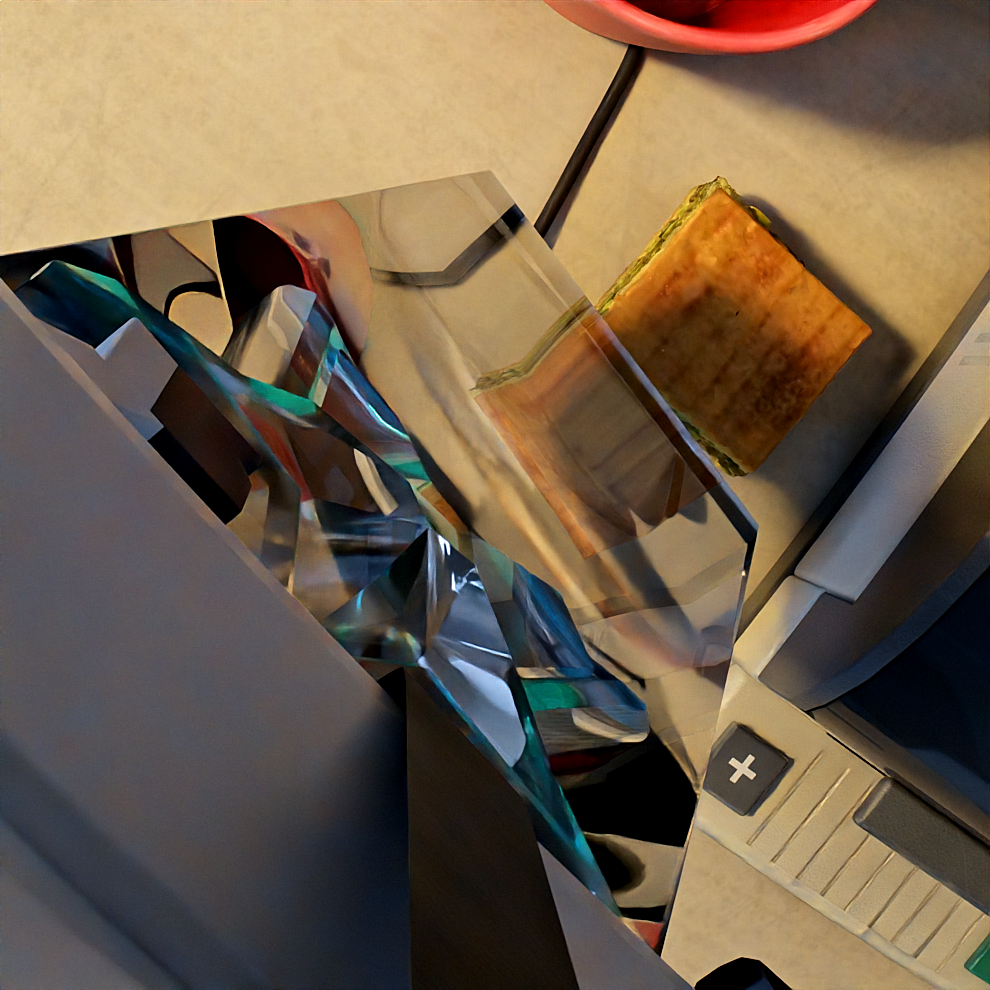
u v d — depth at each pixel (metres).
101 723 0.067
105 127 0.486
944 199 0.497
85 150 0.485
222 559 0.090
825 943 0.463
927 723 0.424
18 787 0.061
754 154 0.496
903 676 0.425
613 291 0.482
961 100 0.502
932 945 0.426
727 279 0.459
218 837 0.067
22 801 0.061
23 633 0.068
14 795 0.061
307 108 0.490
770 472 0.483
